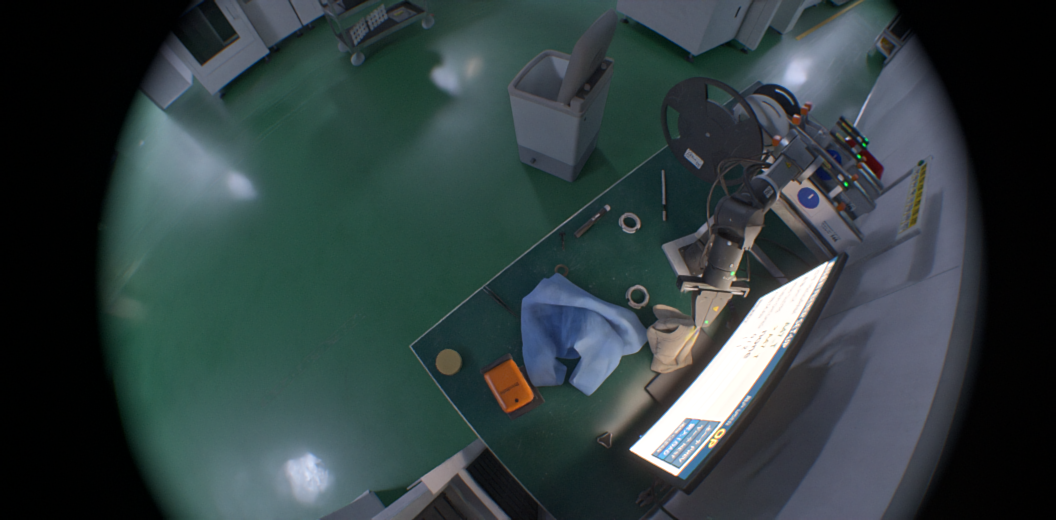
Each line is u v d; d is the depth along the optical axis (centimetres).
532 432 72.2
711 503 53.3
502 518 61.1
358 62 225.1
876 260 64.8
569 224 89.8
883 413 33.2
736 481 53.2
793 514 34.3
